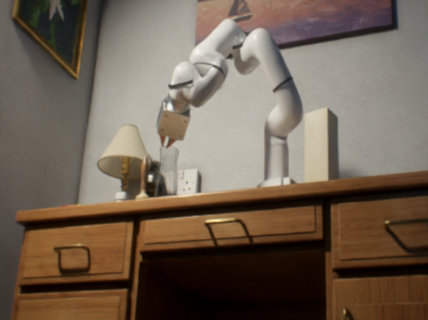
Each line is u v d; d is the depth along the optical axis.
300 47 2.452
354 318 1.476
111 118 2.658
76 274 1.781
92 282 1.769
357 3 2.401
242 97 2.468
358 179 1.571
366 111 2.266
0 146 2.160
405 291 1.459
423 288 1.447
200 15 2.646
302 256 1.633
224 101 2.491
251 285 1.920
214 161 2.415
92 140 2.654
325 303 2.047
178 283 1.940
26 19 2.352
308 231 1.586
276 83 1.918
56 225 1.865
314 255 1.621
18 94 2.276
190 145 2.477
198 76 1.895
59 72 2.531
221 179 2.378
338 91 2.332
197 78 1.886
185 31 2.677
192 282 1.922
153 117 2.584
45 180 2.381
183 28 2.686
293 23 2.471
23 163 2.268
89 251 1.791
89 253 1.789
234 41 2.017
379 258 1.505
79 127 2.632
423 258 1.469
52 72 2.486
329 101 2.331
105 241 1.784
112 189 2.535
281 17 2.500
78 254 1.801
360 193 1.576
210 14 2.629
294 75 2.420
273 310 2.099
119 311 1.698
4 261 2.128
